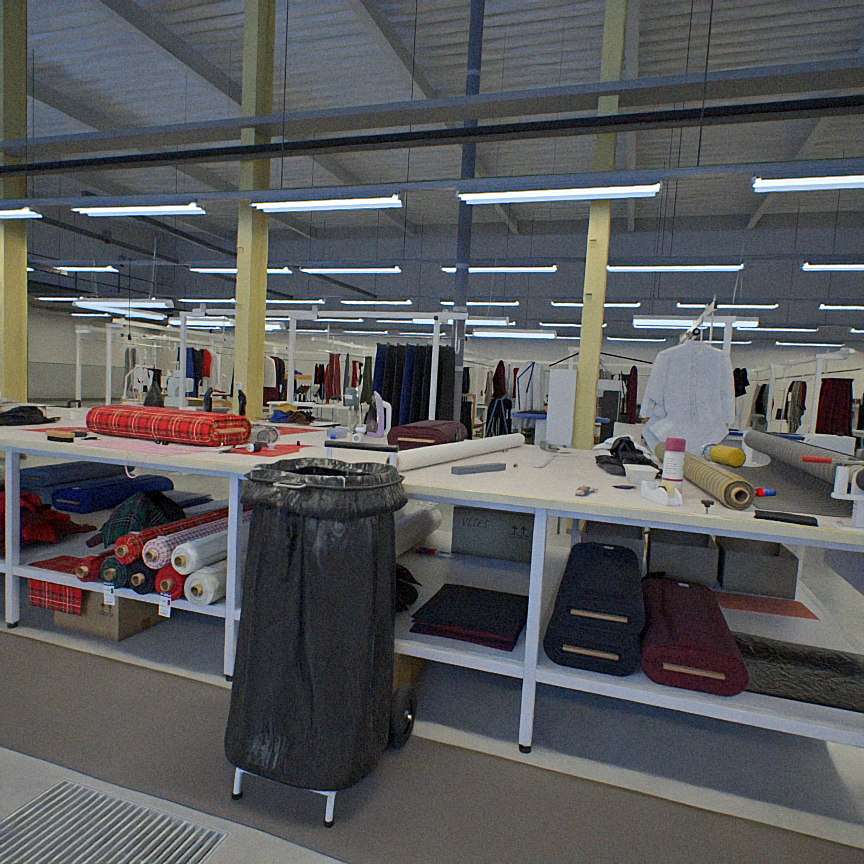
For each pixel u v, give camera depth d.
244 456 2.509
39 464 7.447
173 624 2.969
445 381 6.405
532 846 1.645
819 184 4.290
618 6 4.943
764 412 13.443
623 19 4.937
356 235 21.218
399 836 1.654
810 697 1.955
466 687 2.506
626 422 8.424
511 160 14.270
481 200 5.062
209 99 11.954
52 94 11.846
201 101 12.062
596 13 8.688
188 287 23.573
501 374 9.167
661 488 1.932
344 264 8.750
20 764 1.873
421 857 1.585
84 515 3.813
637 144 13.055
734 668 1.906
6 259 7.408
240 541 2.423
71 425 3.400
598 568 2.339
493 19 8.878
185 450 2.563
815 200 15.927
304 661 1.693
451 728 2.200
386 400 6.635
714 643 1.982
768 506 1.988
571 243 18.947
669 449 2.060
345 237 21.355
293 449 2.832
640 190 4.605
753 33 8.881
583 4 8.465
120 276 22.536
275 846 1.603
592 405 5.197
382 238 20.920
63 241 20.205
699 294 17.886
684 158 13.605
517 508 2.032
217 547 2.548
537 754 2.072
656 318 6.747
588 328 5.169
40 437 2.771
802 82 4.630
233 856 1.562
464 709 2.335
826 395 8.579
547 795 1.856
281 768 1.693
